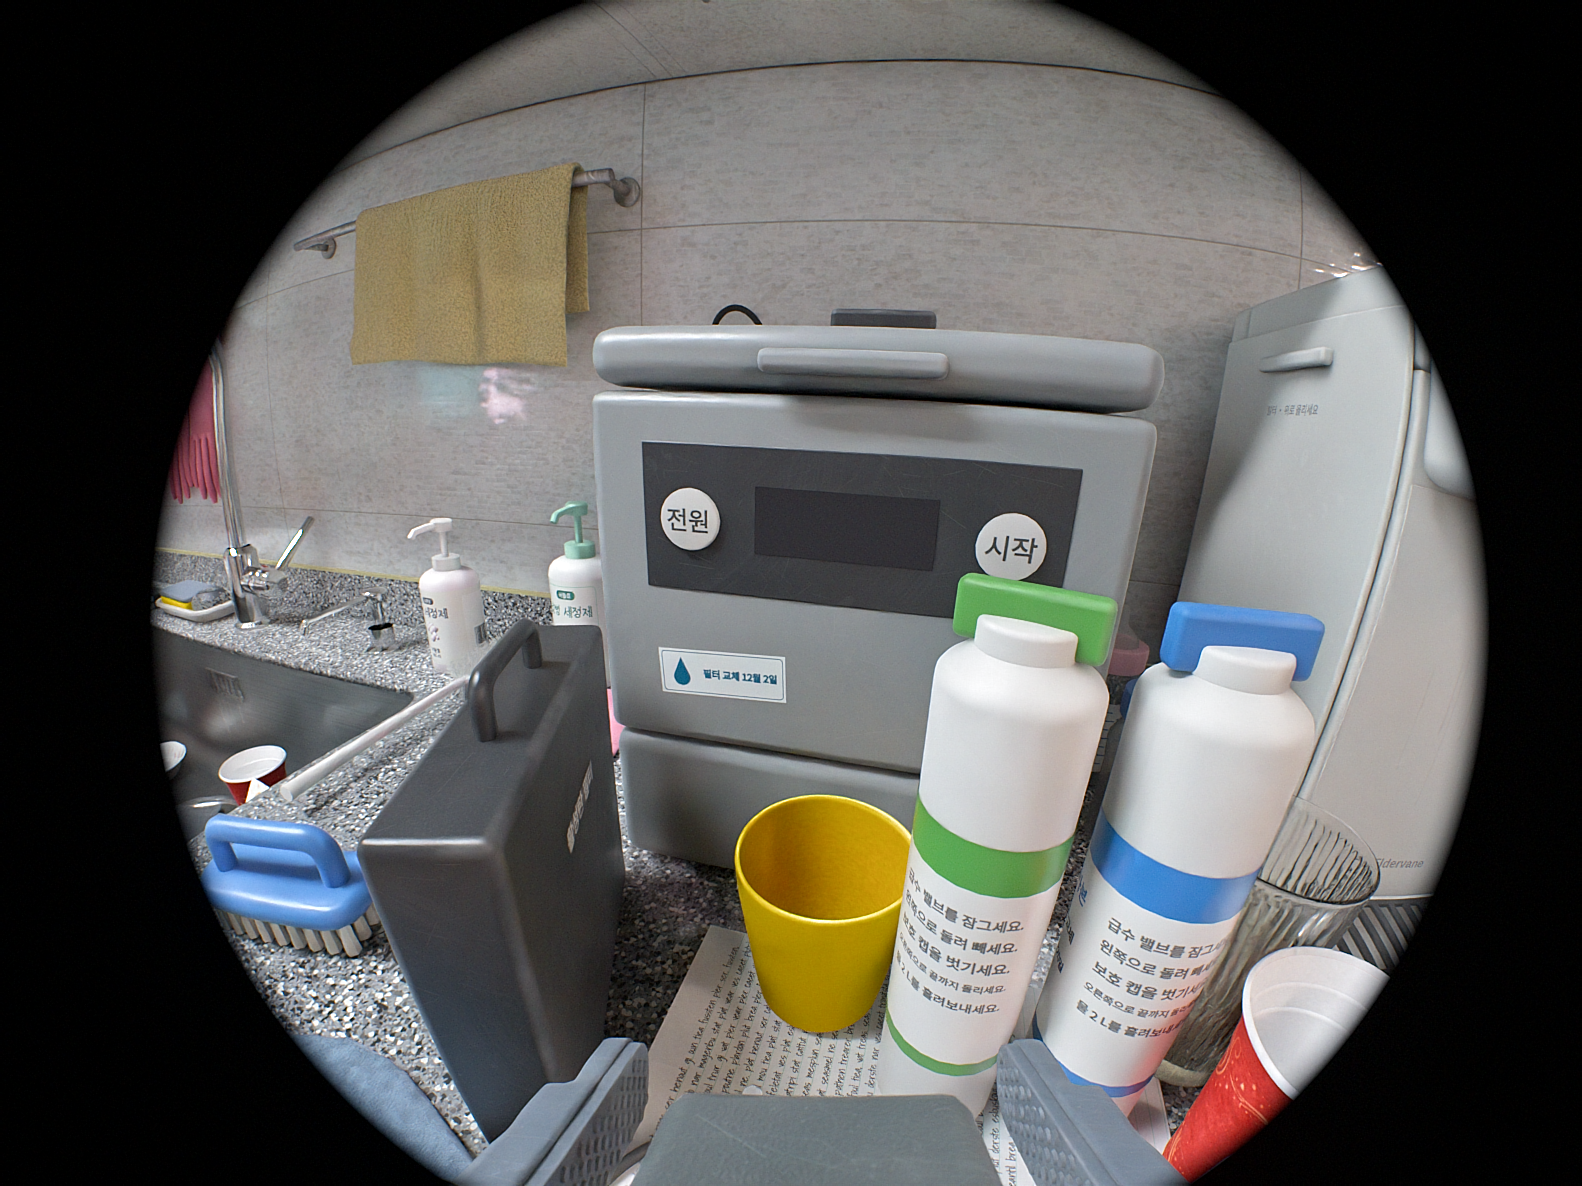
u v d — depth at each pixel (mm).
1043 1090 107
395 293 528
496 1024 161
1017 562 250
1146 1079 188
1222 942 164
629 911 329
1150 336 464
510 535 659
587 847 247
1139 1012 173
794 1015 253
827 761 315
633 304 545
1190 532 507
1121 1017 176
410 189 547
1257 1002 181
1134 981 170
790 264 506
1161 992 168
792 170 478
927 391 244
